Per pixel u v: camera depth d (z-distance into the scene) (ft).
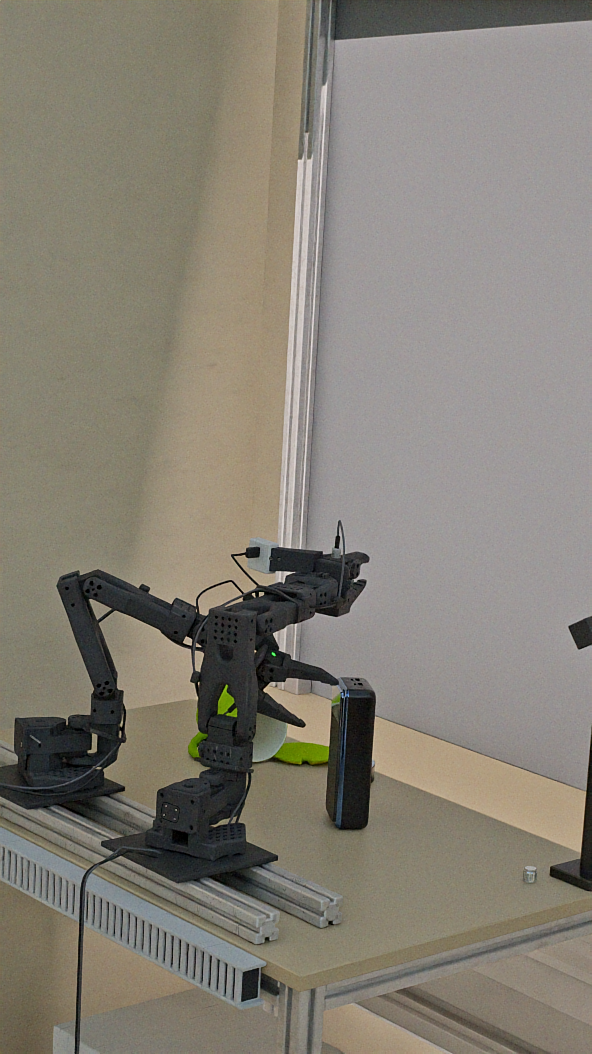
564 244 9.104
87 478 10.595
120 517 10.757
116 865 7.968
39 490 10.435
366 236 10.001
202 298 10.830
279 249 10.938
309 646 10.530
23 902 10.805
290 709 10.243
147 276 10.602
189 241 10.720
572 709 9.279
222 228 10.830
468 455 9.623
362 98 9.947
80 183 10.271
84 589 8.426
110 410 10.607
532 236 9.235
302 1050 7.277
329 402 10.281
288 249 10.886
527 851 8.476
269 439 11.114
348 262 10.106
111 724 8.561
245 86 10.762
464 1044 10.386
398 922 7.673
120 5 10.232
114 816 8.469
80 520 10.613
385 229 9.903
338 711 8.538
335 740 8.587
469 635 9.708
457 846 8.490
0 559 10.367
